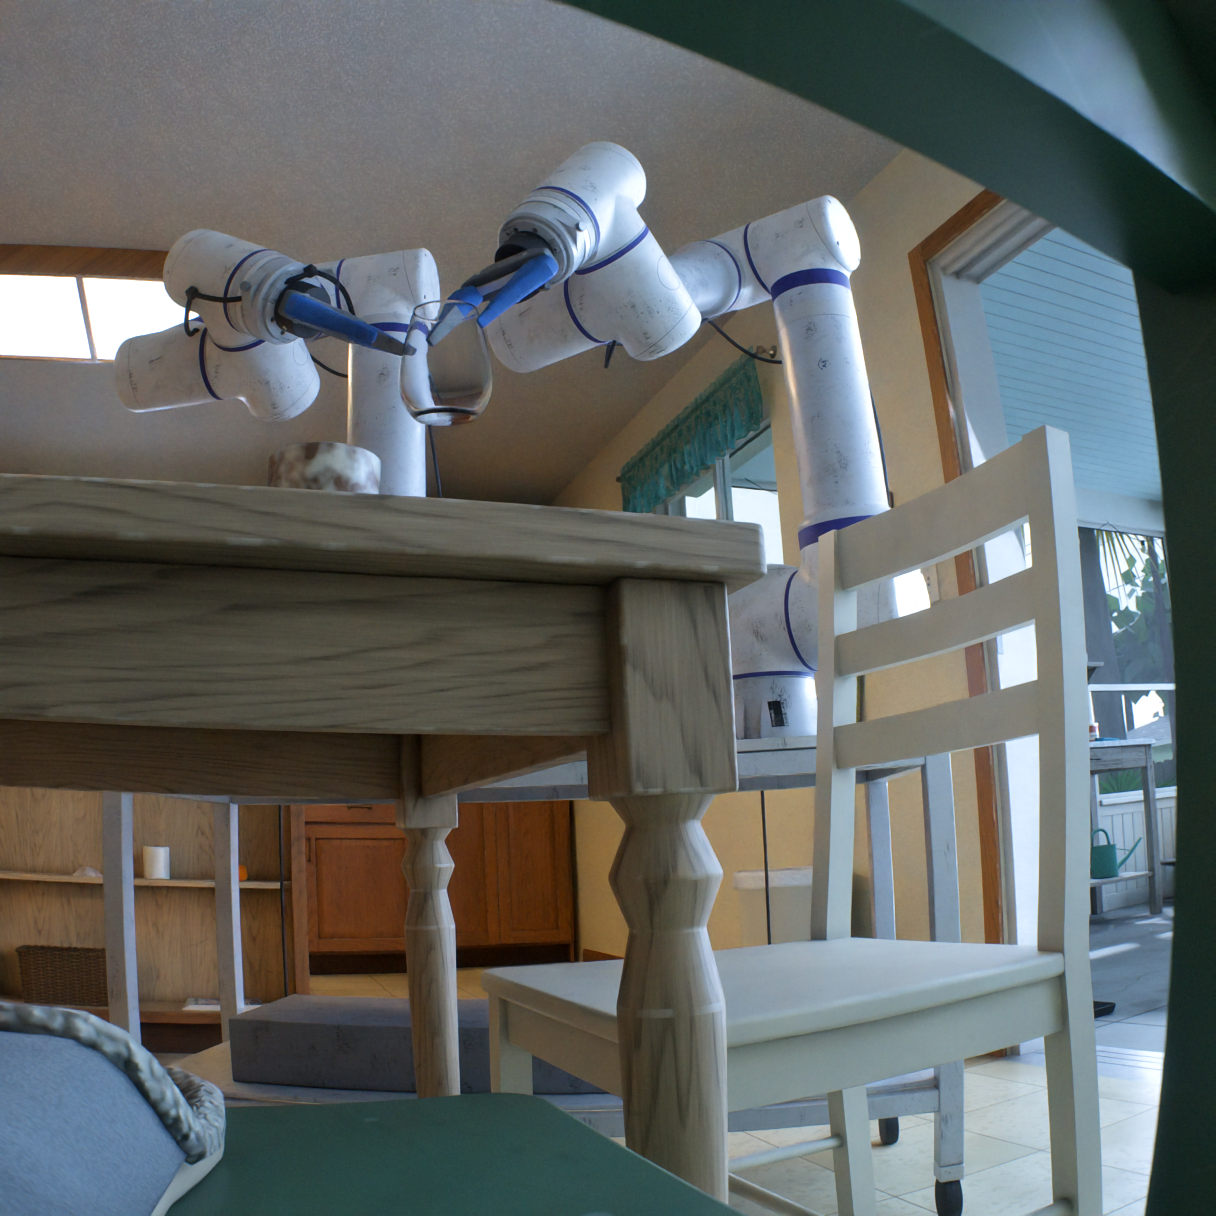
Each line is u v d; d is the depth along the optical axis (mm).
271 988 2747
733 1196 1448
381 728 513
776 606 1563
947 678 2553
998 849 2311
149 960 2636
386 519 497
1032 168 114
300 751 1159
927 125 107
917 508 1168
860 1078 726
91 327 3259
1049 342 3959
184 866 2740
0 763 1024
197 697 482
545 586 563
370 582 528
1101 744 4693
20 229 2782
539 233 1058
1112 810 5332
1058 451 960
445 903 1171
